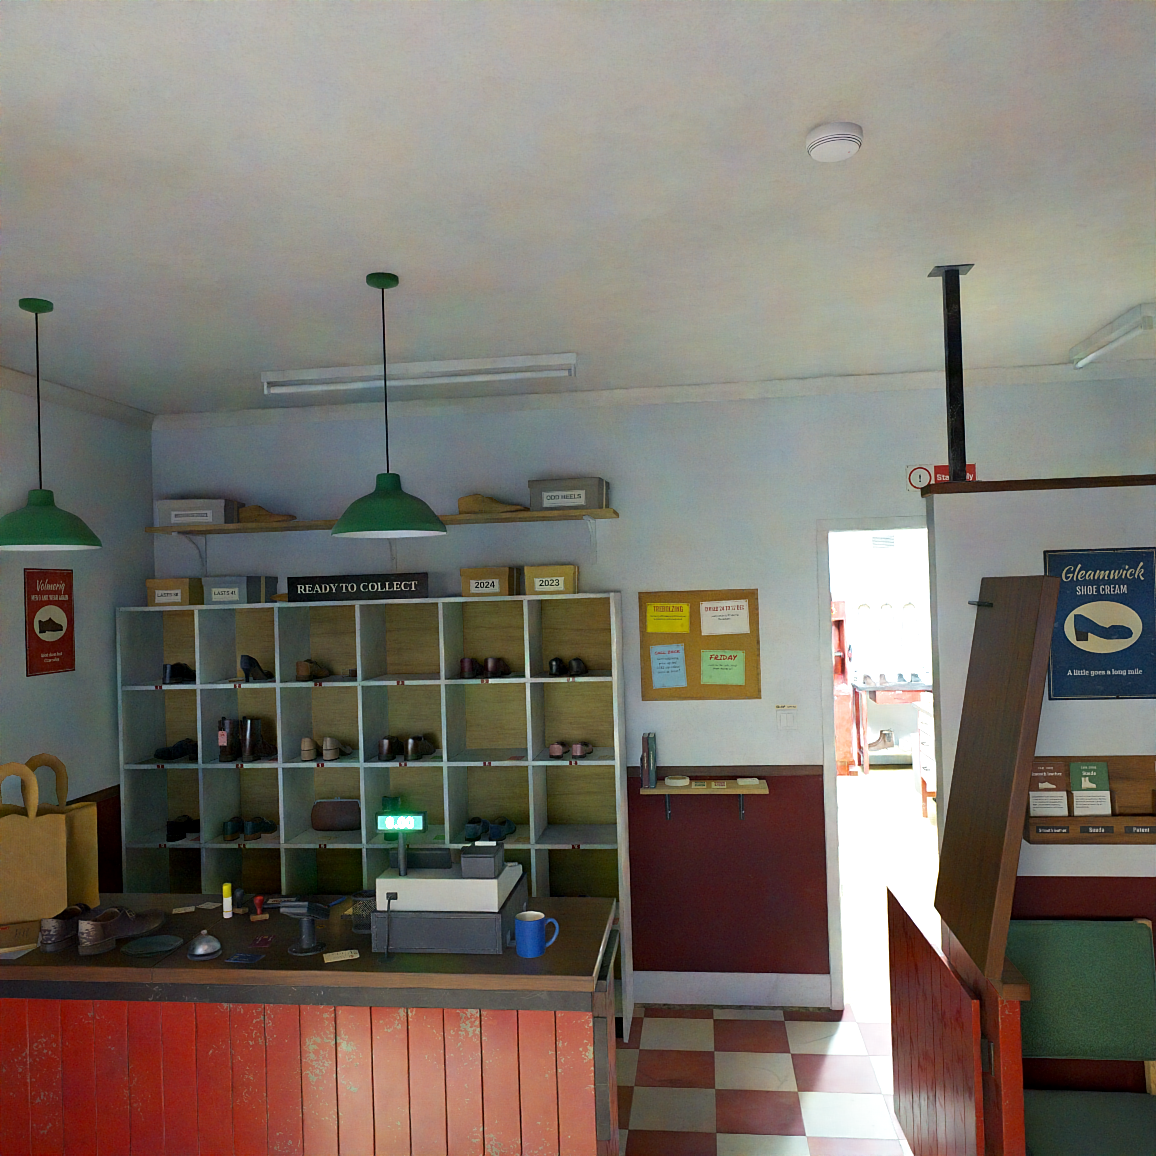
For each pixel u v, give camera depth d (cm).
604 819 444.7
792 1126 340.8
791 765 435.8
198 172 206.9
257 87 173.4
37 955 267.6
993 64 173.2
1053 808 274.7
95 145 193.4
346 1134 253.4
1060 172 220.3
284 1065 255.6
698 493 442.7
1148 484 274.1
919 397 431.0
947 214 243.5
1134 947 266.6
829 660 433.9
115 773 438.4
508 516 423.0
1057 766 275.8
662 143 200.0
